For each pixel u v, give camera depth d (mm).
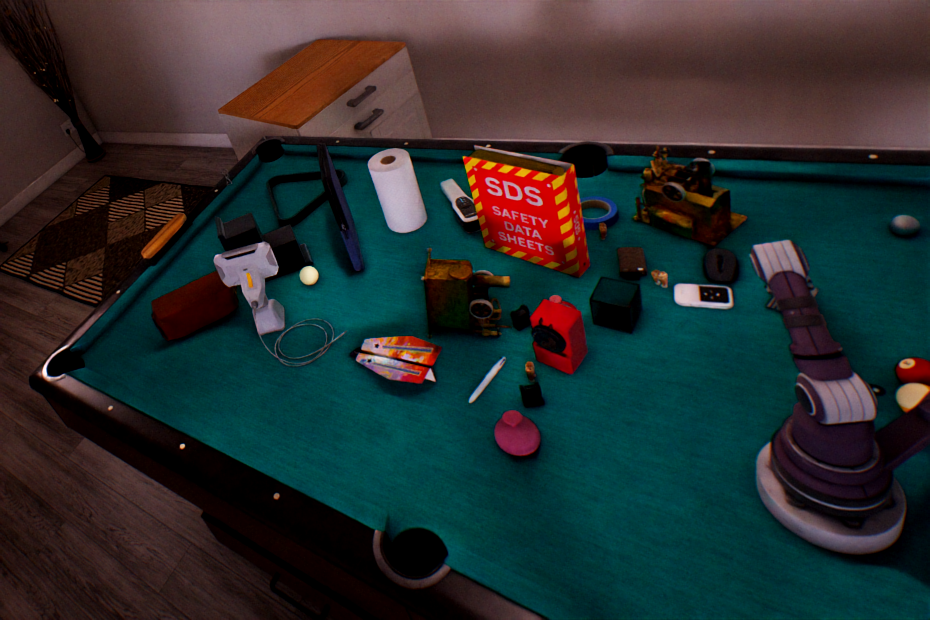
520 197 1529
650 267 1472
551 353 1336
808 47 2216
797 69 2273
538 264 1613
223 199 2452
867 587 885
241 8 3771
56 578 2239
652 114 2675
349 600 1303
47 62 5136
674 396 1208
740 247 1422
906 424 924
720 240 1448
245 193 2498
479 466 1244
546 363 1365
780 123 2405
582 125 2895
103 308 2148
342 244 1997
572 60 2750
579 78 2777
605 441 1189
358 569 1144
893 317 1172
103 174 5124
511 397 1339
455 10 2950
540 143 1962
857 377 857
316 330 1731
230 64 4117
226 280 1770
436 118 3376
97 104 5428
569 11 2638
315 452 1416
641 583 992
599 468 1154
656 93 2616
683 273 1424
